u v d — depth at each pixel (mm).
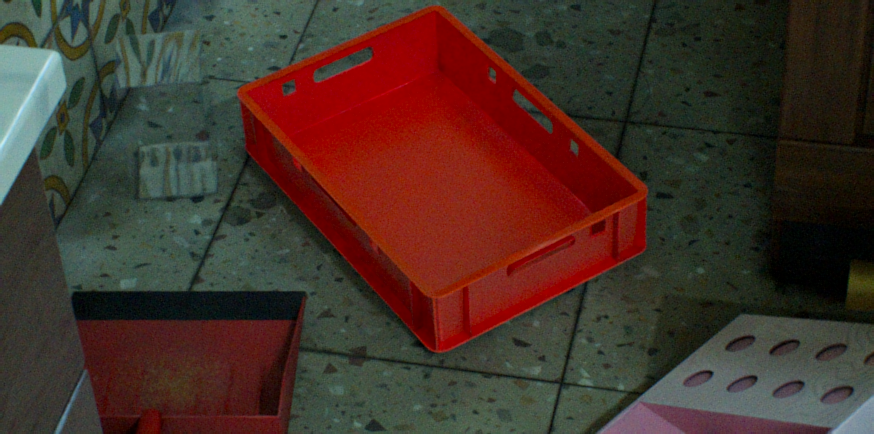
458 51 2313
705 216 2171
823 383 1793
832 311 2058
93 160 2292
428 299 2011
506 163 2247
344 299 2108
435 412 1986
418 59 2350
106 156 2296
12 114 943
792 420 1756
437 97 2338
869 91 1885
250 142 2280
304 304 2099
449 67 2347
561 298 2092
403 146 2278
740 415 1806
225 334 2074
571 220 2174
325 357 2048
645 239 2122
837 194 1959
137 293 2129
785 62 1874
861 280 1799
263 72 2393
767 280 2095
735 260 2119
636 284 2101
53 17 2136
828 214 1977
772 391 1820
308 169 2132
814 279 2079
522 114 2237
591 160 2143
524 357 2034
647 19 2429
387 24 2309
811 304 2067
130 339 2076
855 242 2034
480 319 2055
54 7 2136
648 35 2406
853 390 1768
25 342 1015
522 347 2044
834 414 1734
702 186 2206
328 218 2171
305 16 2469
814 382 1802
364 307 2098
